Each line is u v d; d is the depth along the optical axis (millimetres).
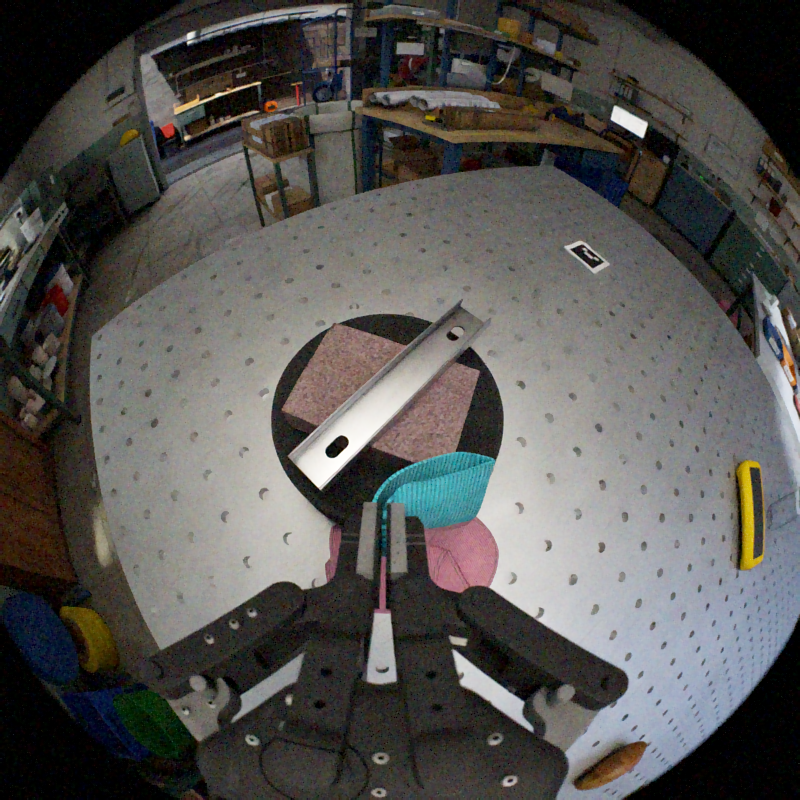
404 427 180
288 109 3792
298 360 225
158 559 250
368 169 1160
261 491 301
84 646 497
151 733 295
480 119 727
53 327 1037
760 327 536
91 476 953
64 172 1011
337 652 56
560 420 347
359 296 417
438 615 72
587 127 2667
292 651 73
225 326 390
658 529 284
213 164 2451
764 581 200
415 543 105
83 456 988
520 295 436
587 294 453
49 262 1297
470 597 78
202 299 414
